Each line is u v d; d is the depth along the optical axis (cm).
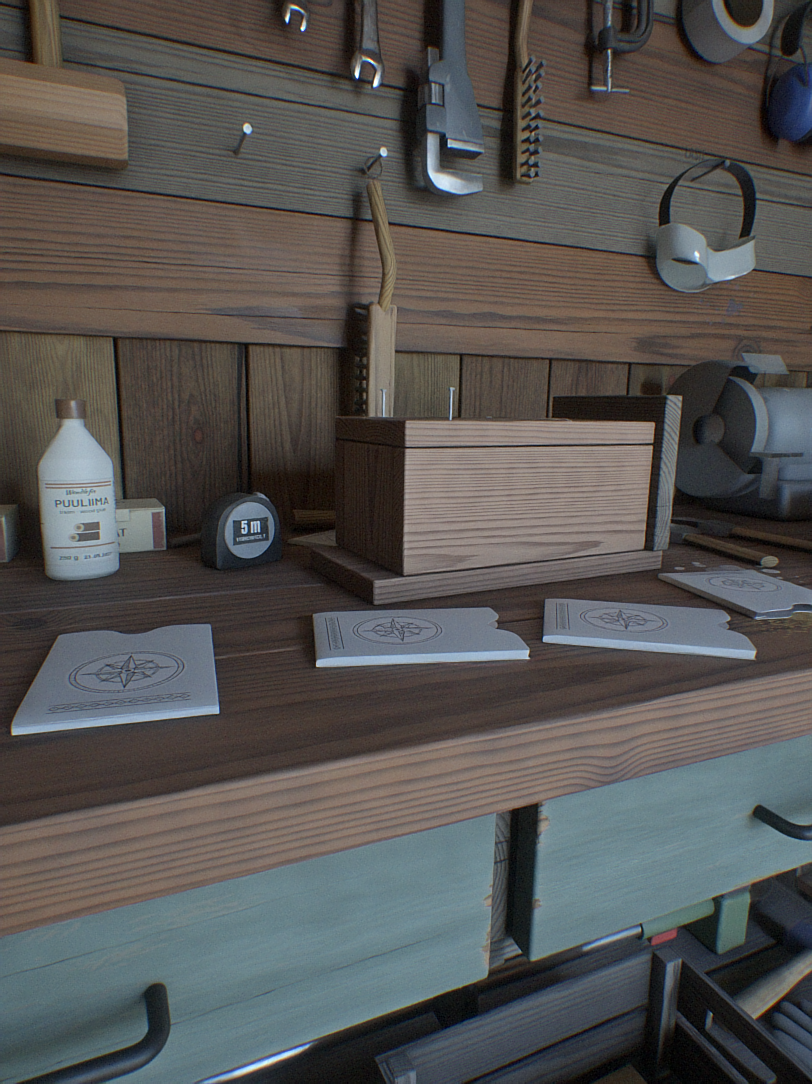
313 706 36.6
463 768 33.7
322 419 90.4
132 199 75.2
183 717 35.0
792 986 103.7
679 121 101.2
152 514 73.3
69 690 36.5
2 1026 28.8
